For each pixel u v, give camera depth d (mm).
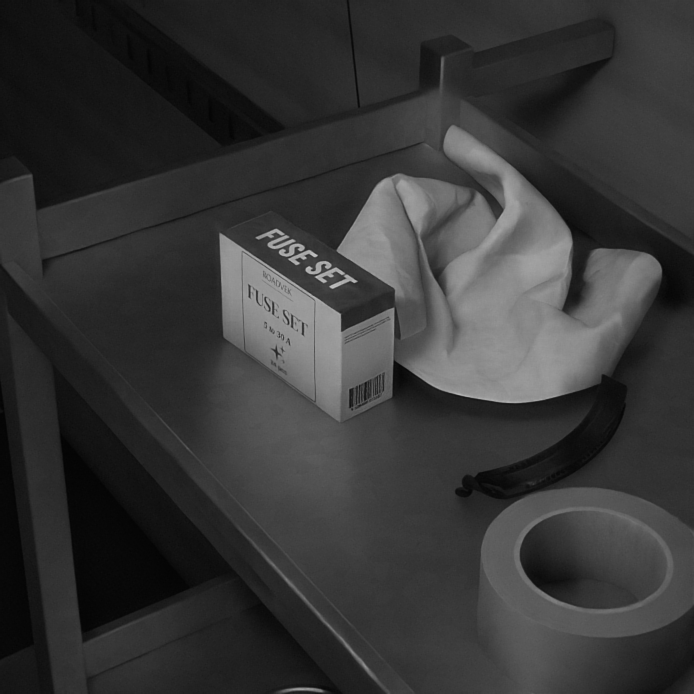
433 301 1137
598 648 872
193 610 1491
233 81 2091
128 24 2281
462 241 1210
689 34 1337
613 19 1411
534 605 886
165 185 1259
